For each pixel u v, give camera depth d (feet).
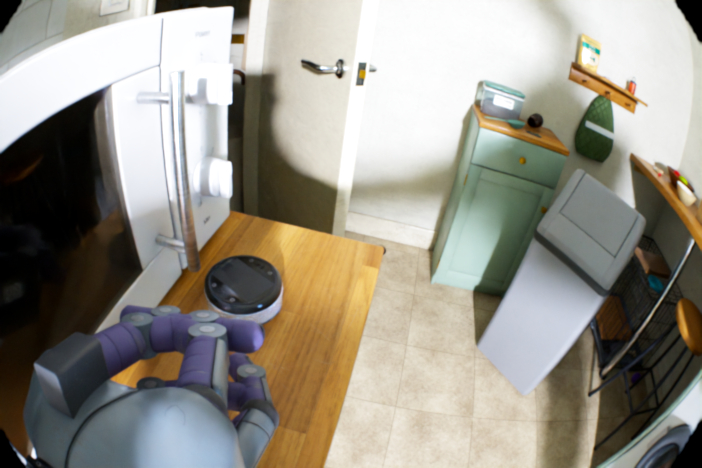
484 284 5.472
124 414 0.270
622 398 3.794
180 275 1.187
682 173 4.011
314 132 3.307
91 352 0.282
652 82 3.601
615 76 3.906
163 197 0.932
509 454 3.322
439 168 5.694
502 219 4.807
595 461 2.935
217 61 0.995
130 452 0.239
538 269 3.626
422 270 6.037
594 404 3.808
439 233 6.149
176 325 0.579
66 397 0.214
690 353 2.830
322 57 2.887
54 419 0.199
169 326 0.572
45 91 0.388
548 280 3.521
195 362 0.441
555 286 3.444
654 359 3.956
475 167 4.487
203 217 1.206
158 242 0.932
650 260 4.139
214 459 0.288
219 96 0.946
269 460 0.719
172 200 0.987
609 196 3.071
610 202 3.046
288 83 3.704
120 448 0.232
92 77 0.512
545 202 4.477
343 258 1.384
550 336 3.571
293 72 3.527
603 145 4.459
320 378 0.951
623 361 4.417
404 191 6.066
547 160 4.152
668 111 3.714
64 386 0.216
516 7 3.902
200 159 1.089
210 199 1.229
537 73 4.402
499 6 3.980
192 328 0.559
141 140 0.763
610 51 3.699
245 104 4.960
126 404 0.284
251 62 4.570
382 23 4.592
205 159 1.086
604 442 3.006
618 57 3.689
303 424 0.823
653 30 2.958
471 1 4.062
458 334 4.958
